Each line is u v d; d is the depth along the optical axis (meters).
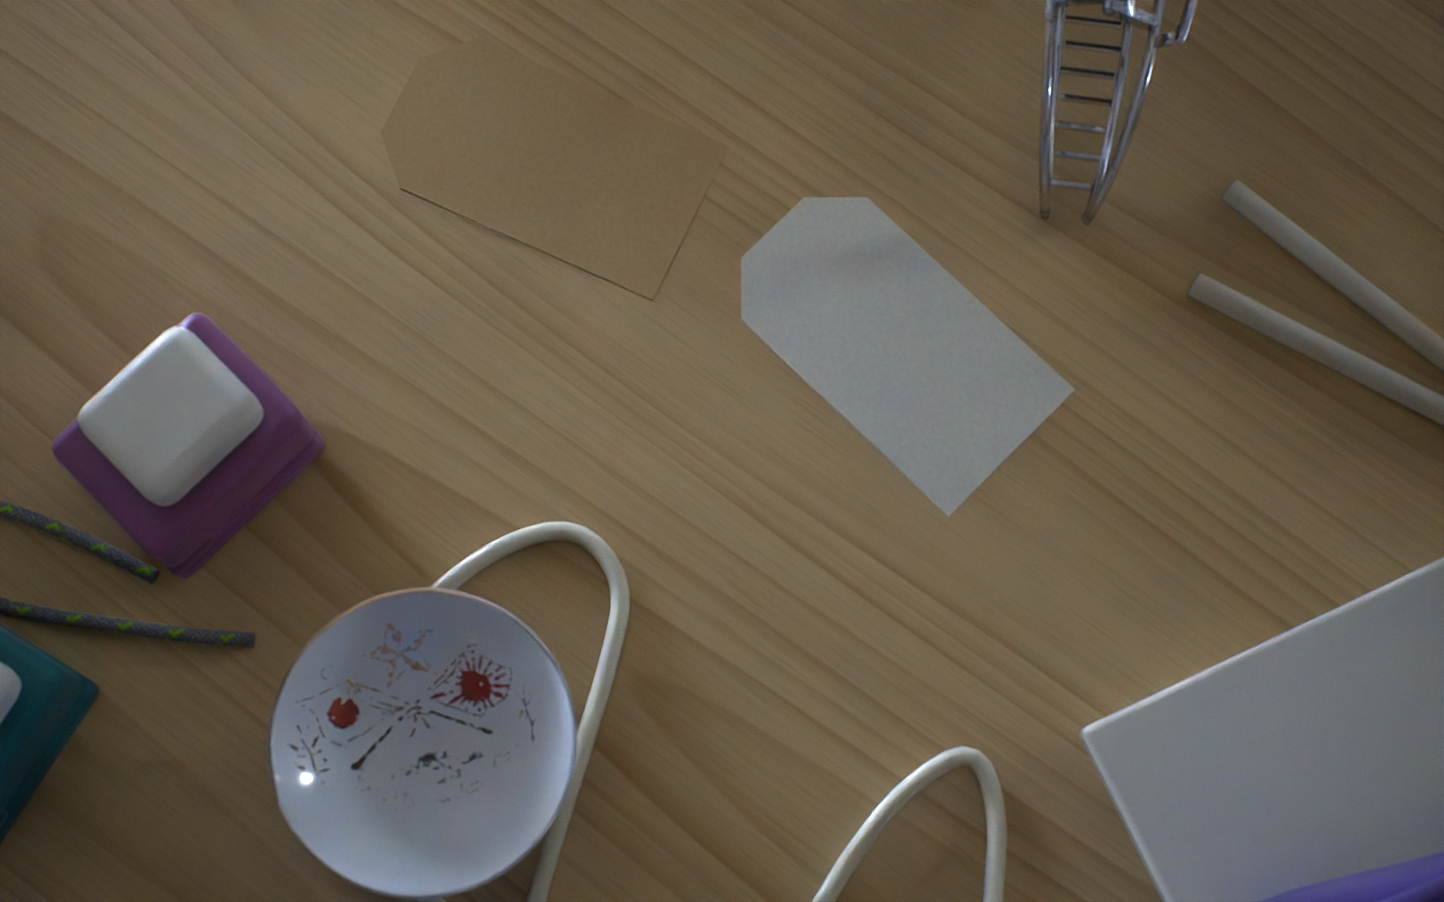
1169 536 0.555
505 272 0.575
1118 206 0.575
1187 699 0.538
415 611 0.528
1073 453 0.560
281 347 0.571
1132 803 0.532
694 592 0.554
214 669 0.553
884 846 0.539
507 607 0.555
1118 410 0.562
